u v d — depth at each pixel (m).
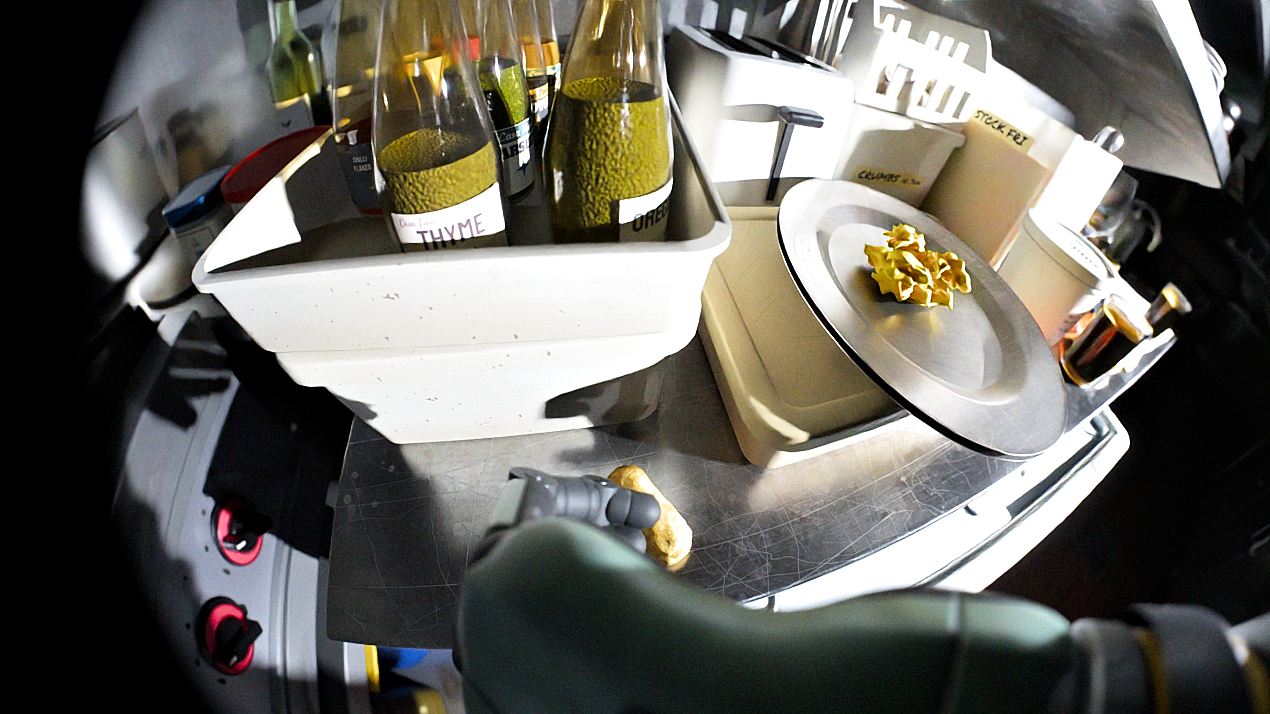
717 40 0.316
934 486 0.253
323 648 0.174
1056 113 0.778
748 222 0.303
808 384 0.200
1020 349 0.239
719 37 0.413
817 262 0.248
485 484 0.181
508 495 0.076
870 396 0.200
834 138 0.332
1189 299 1.177
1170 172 0.762
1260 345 2.152
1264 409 1.906
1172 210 1.537
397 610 0.111
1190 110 0.409
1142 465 1.520
